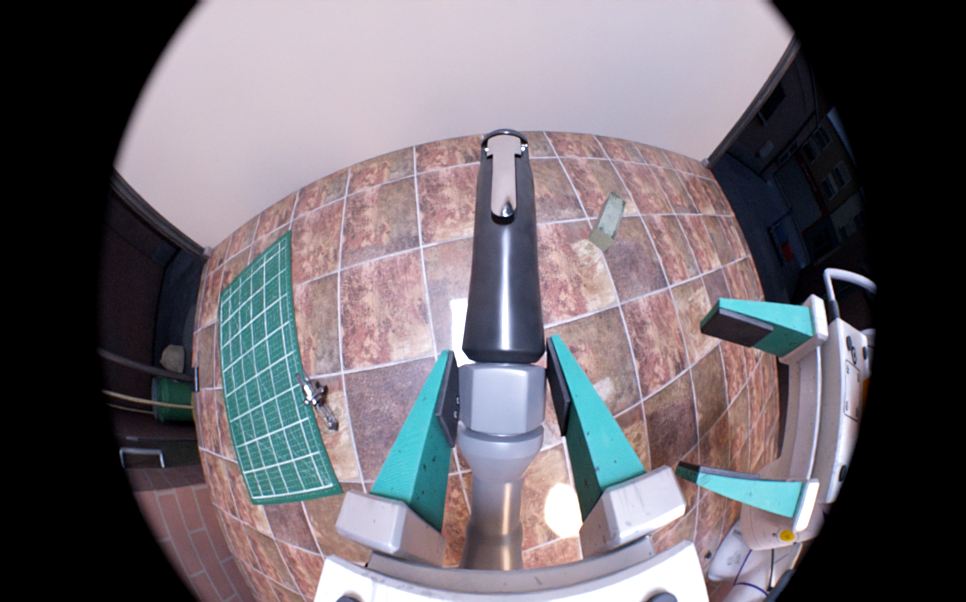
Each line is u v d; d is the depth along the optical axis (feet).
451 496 0.775
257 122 0.592
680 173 1.468
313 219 1.111
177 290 3.396
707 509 0.665
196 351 0.770
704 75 0.659
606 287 1.067
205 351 0.792
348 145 1.089
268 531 0.529
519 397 0.251
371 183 1.188
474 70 0.903
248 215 1.073
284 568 0.446
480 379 0.261
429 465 0.179
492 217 0.315
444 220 1.124
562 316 1.014
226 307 0.902
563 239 1.128
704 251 1.217
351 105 0.863
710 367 0.964
